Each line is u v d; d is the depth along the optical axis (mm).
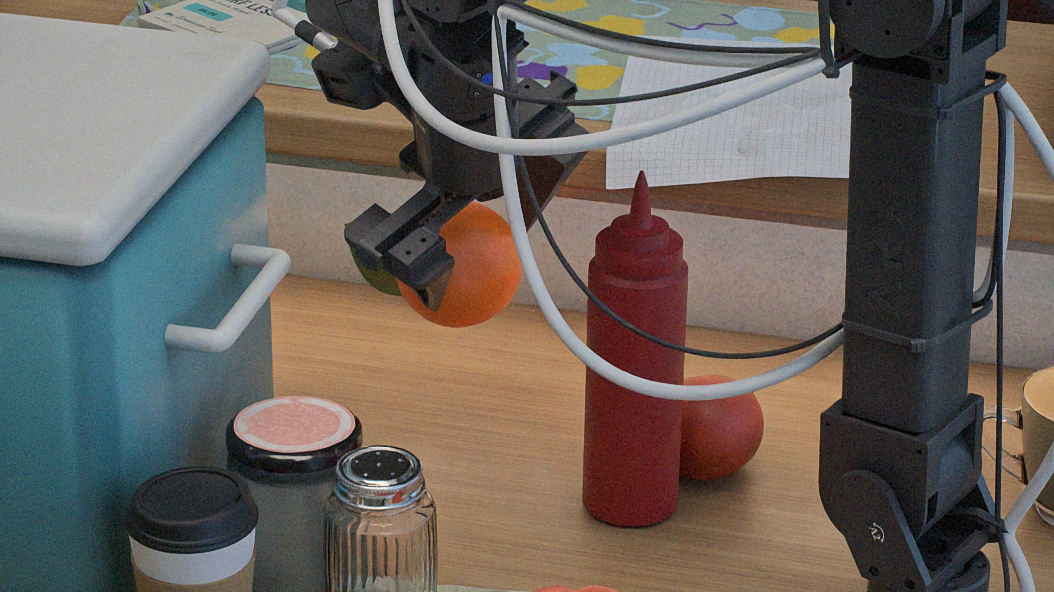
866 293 1259
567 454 1552
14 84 1401
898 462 1278
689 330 1695
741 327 1695
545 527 1479
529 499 1506
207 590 1293
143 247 1309
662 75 1684
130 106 1376
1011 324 1647
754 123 1616
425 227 1437
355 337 1681
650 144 1586
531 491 1514
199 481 1316
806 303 1676
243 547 1297
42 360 1289
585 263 1703
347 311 1713
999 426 1303
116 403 1309
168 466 1384
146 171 1310
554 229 1698
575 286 1712
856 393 1284
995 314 1646
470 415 1592
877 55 1186
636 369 1431
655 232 1413
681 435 1502
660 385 1313
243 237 1458
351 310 1714
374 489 1320
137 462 1338
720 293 1688
